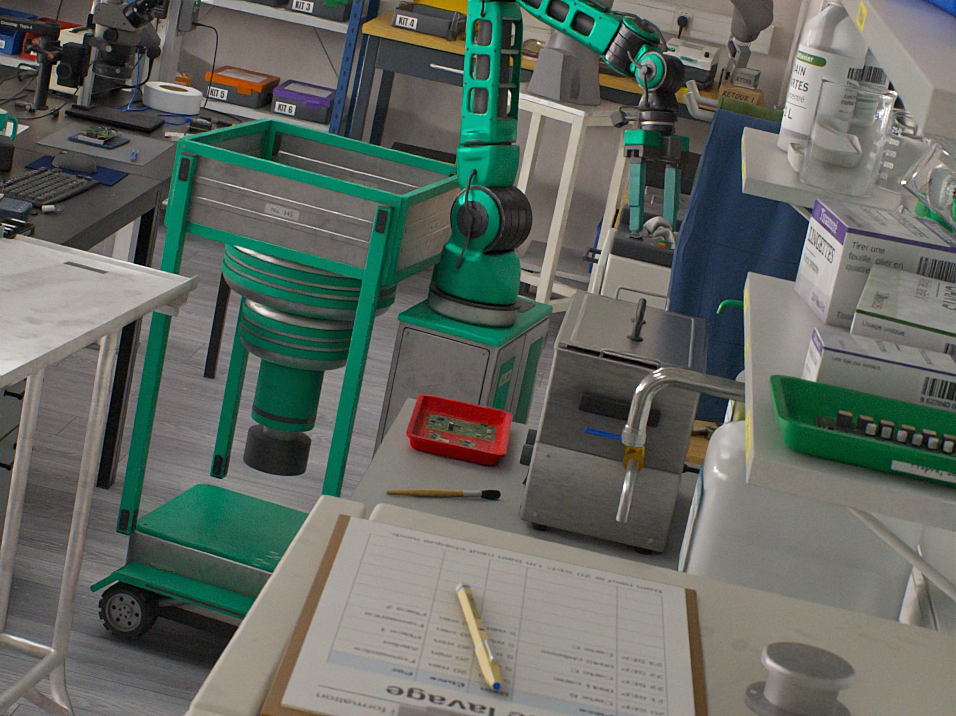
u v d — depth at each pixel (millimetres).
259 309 4395
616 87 7460
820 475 1454
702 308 3234
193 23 6208
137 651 4423
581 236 8273
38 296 3300
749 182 2631
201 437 5824
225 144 4449
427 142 8255
